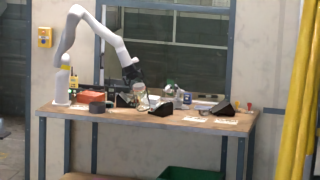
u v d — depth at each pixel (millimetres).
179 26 8759
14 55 9219
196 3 8674
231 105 6034
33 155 6744
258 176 6377
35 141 6717
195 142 6432
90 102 6031
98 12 6389
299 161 2571
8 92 9320
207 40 8725
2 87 9324
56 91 6130
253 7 6136
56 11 6466
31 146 6733
